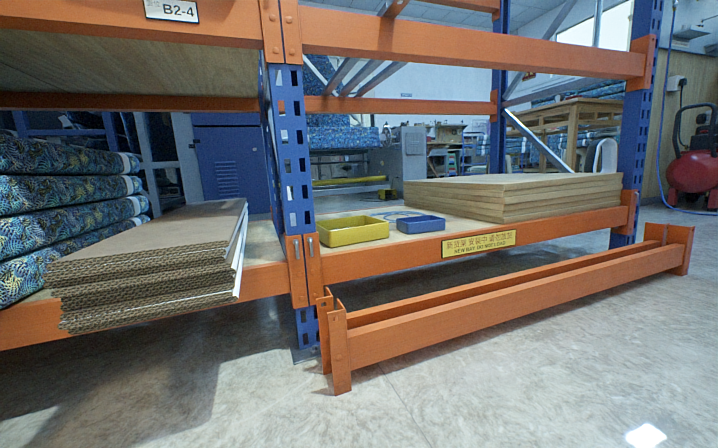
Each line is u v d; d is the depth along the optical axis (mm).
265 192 2204
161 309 341
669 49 1624
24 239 439
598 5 3776
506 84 1308
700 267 851
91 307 318
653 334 553
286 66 478
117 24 394
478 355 523
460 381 463
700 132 1631
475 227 728
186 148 1993
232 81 771
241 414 425
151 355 583
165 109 867
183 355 577
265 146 979
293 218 666
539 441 357
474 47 603
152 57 592
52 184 511
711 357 483
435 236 657
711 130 1485
